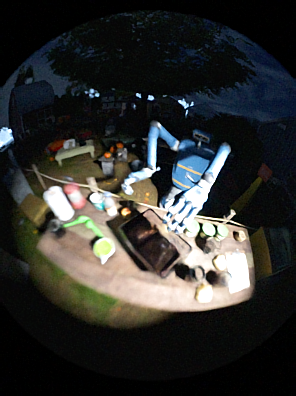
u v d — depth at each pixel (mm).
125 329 592
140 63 2524
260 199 2018
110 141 3228
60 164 2465
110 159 2086
